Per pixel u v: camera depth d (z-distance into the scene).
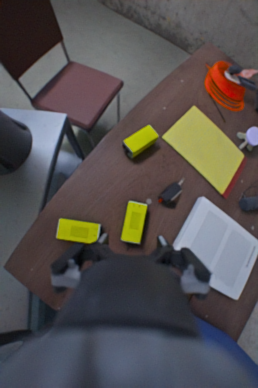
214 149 0.458
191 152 0.439
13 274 0.305
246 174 0.477
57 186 0.755
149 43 1.517
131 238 0.337
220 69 0.551
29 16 0.440
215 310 0.374
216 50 0.607
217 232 0.391
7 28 0.406
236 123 0.515
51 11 0.490
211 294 0.381
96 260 0.139
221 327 0.367
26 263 0.317
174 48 1.577
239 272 0.383
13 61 0.463
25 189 0.461
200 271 0.107
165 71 1.449
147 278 0.062
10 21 0.406
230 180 0.449
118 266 0.071
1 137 0.357
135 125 0.431
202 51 0.579
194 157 0.438
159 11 1.337
